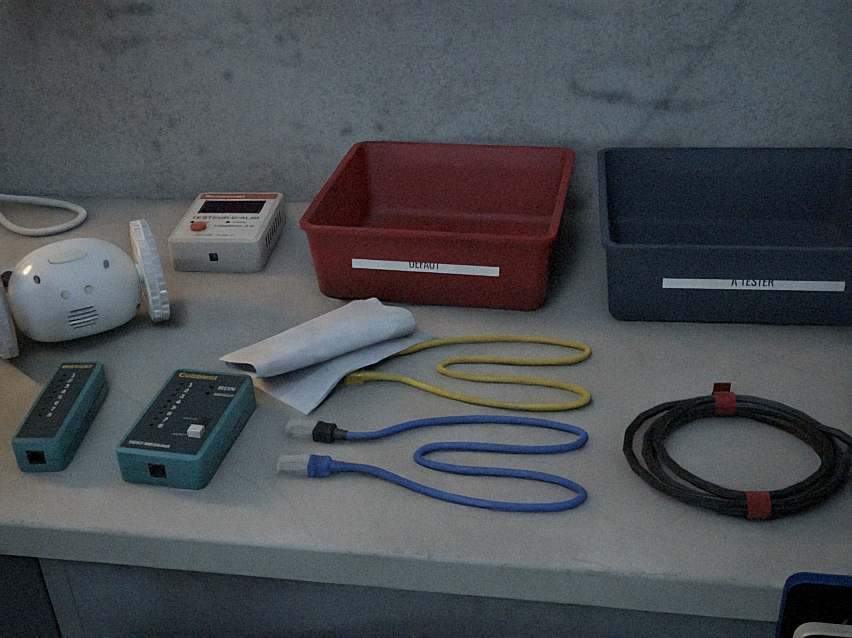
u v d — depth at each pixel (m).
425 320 0.889
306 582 0.695
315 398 0.786
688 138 1.012
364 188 1.054
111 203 1.134
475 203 1.044
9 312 0.861
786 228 0.993
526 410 0.769
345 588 0.692
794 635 0.513
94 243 0.863
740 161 0.982
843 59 0.951
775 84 0.973
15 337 0.871
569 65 0.996
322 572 0.668
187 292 0.953
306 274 0.971
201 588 0.715
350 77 1.039
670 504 0.675
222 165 1.112
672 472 0.702
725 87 0.982
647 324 0.864
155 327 0.902
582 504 0.679
